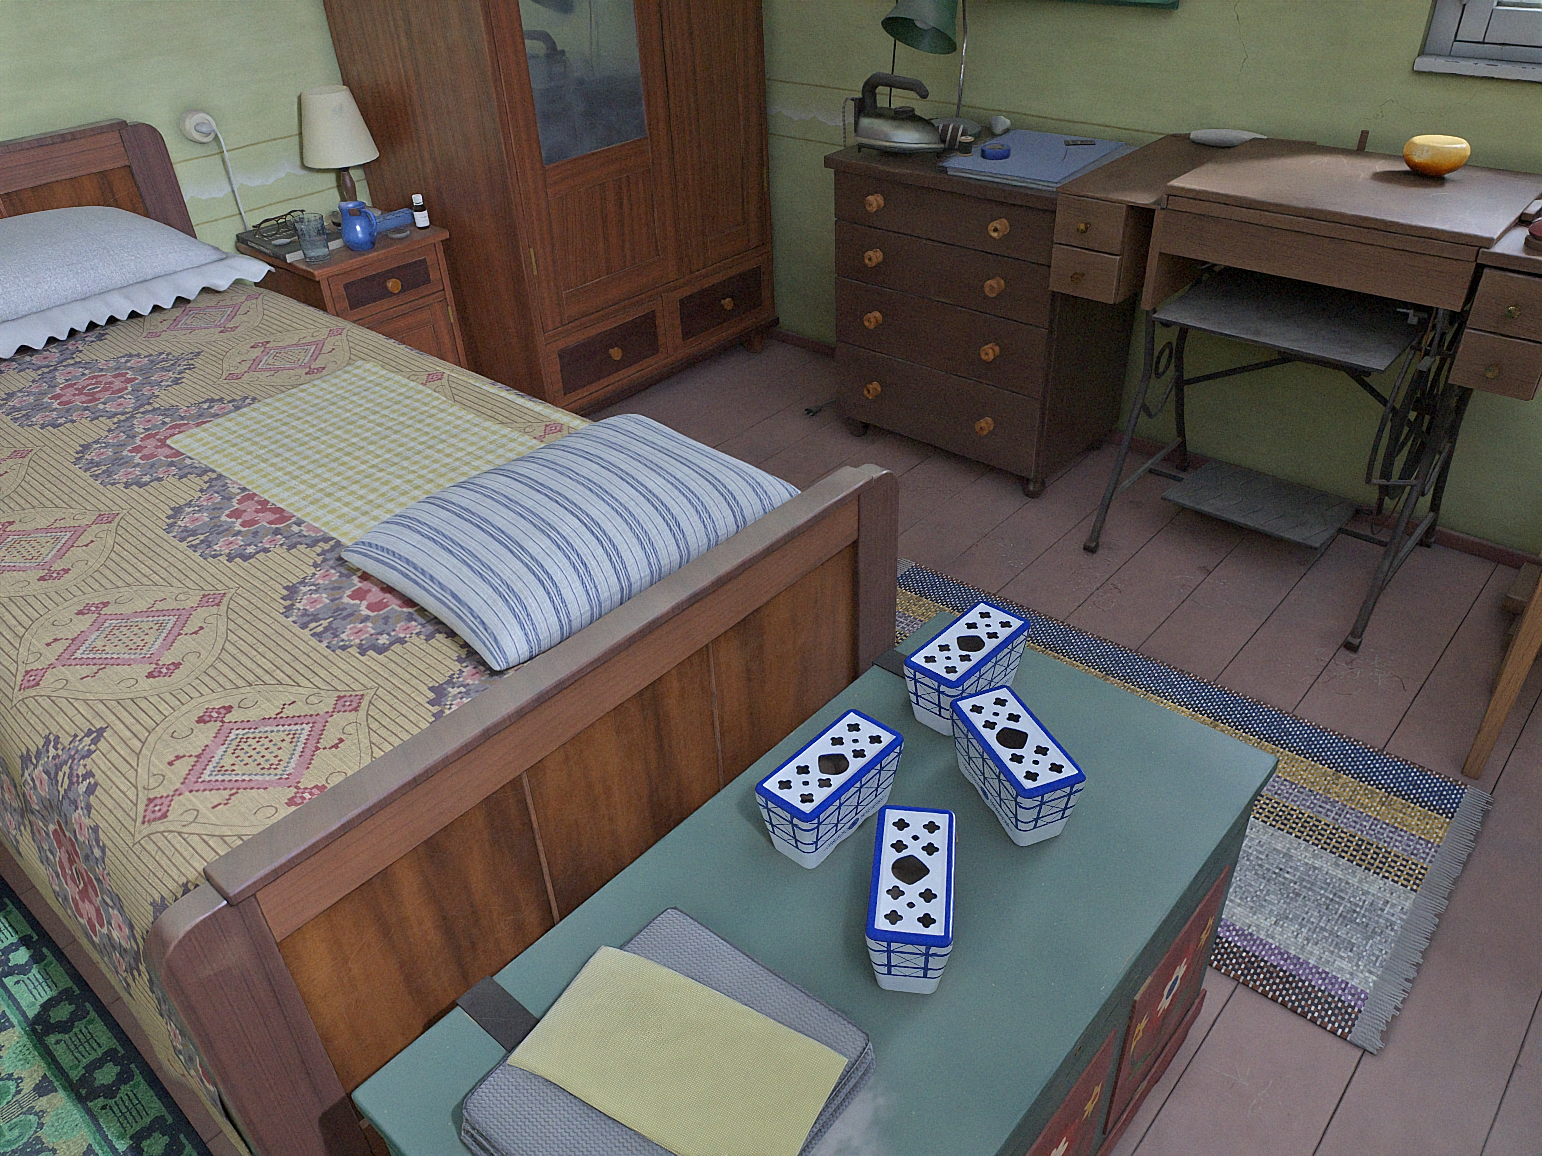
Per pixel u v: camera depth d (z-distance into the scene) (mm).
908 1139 871
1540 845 1715
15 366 1989
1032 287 2302
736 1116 837
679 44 2690
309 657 1272
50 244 2025
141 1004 1181
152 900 1049
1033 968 992
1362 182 1902
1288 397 2470
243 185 2654
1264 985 1535
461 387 1820
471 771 1043
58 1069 1501
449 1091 919
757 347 3331
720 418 3007
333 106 2543
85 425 1787
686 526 1324
